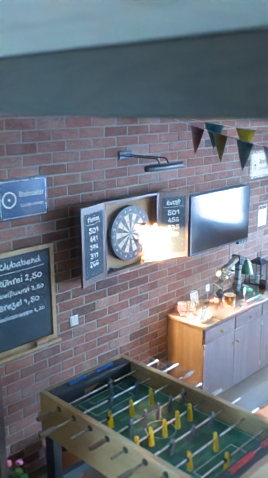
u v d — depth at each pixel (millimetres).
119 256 4396
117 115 1226
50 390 3579
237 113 1002
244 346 5324
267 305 5514
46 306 4001
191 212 4949
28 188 3716
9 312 3775
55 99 1366
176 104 1098
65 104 1342
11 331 3814
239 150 4025
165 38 1095
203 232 5132
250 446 3193
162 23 896
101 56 1224
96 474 4165
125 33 1026
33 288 3888
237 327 5169
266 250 6175
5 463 3522
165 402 3666
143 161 4495
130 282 4632
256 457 2892
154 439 3266
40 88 1401
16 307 3810
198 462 3056
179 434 3313
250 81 971
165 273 4950
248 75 971
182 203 4710
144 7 748
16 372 3926
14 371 3914
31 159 3707
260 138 5692
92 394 3839
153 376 3830
